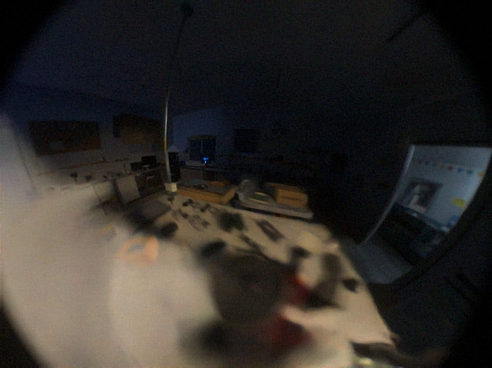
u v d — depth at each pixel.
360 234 1.011
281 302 0.132
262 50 0.488
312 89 0.921
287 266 0.304
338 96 0.798
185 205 0.623
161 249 0.299
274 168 2.478
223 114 2.201
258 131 2.229
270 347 0.076
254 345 0.083
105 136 0.865
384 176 0.649
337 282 0.128
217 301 0.132
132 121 1.304
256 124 2.136
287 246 0.403
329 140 1.755
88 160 0.633
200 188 0.829
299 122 1.829
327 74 0.535
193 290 0.056
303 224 0.570
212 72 0.882
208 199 0.771
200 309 0.153
